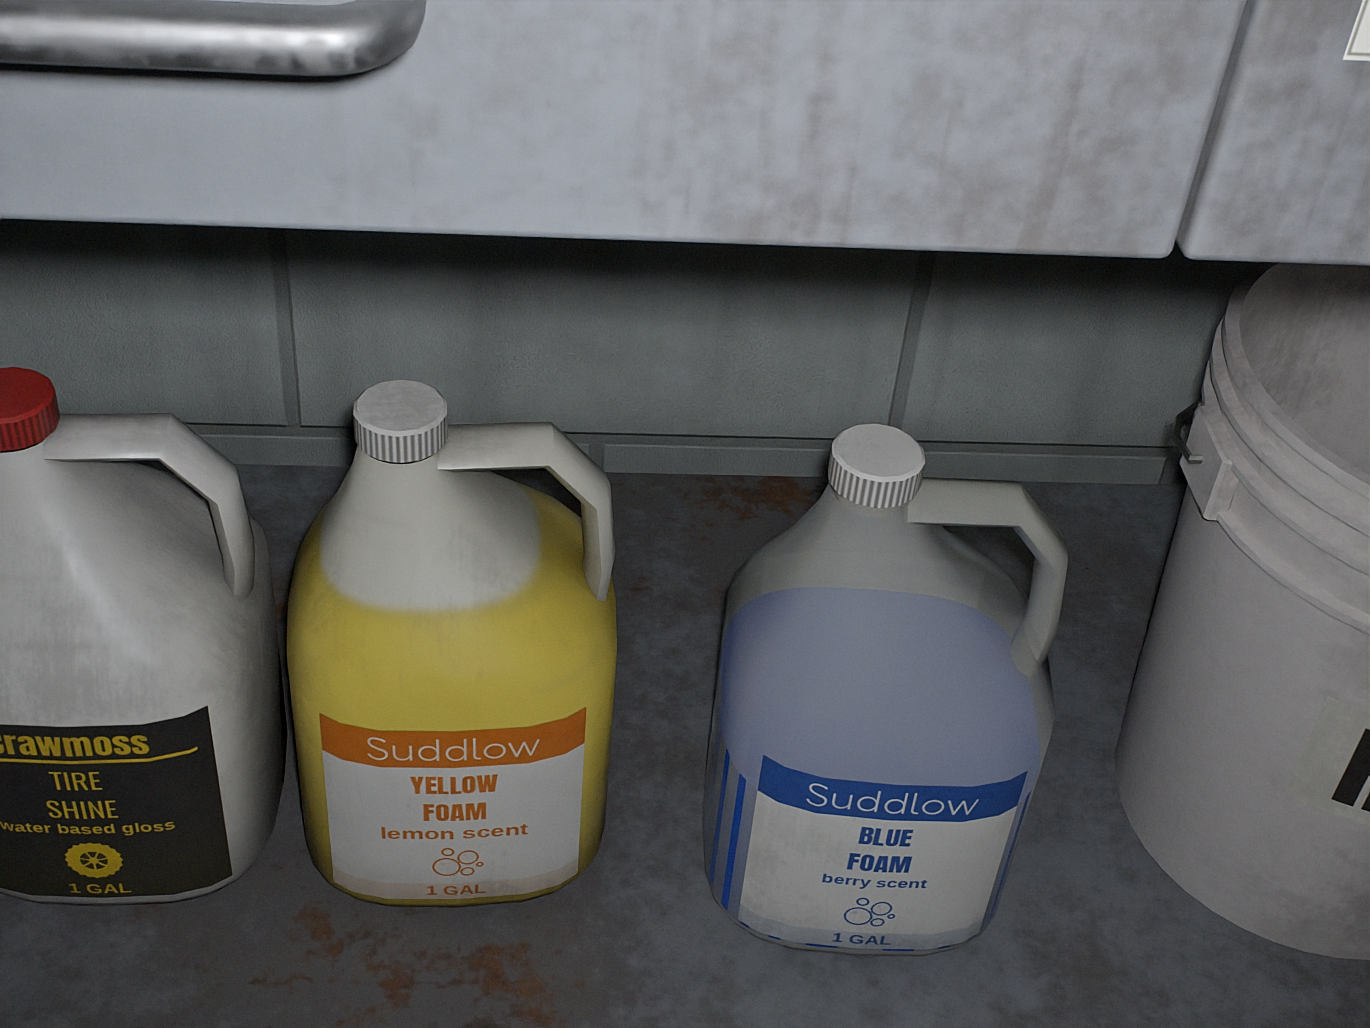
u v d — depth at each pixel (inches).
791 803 31.71
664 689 39.99
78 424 30.24
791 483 46.08
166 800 32.21
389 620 30.71
